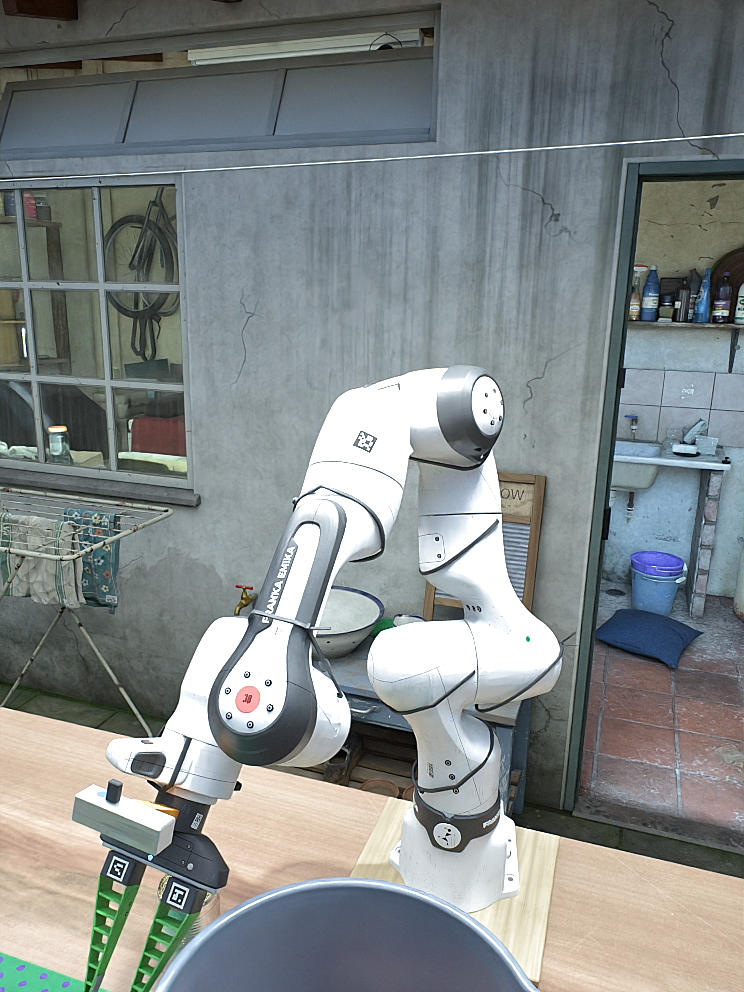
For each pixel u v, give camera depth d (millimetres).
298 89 2575
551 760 2612
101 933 738
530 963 953
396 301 2416
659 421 4439
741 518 4425
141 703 3173
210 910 921
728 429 4327
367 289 2438
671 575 4158
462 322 2362
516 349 2327
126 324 5497
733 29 1957
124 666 3157
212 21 2401
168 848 747
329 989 733
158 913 733
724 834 2527
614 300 2209
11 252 4792
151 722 3119
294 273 2507
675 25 1997
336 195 2400
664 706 3319
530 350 2314
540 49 2114
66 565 2564
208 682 772
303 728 667
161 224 5218
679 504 4522
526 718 2515
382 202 2357
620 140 2101
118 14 2499
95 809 670
